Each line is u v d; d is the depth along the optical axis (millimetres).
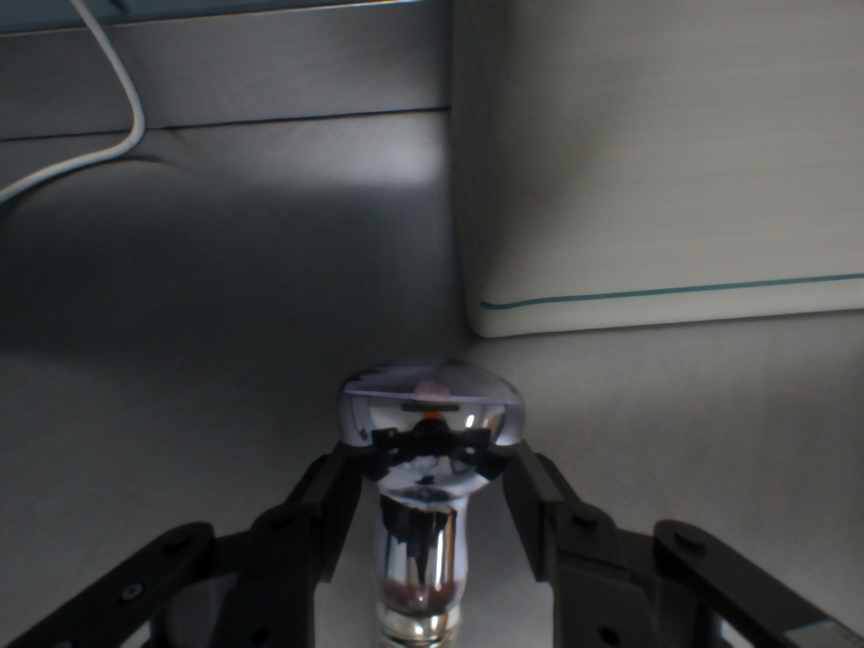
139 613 51
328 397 142
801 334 142
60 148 231
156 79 205
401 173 200
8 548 123
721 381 135
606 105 54
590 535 64
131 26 180
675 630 60
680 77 52
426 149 209
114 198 205
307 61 198
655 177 70
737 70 51
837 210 83
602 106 54
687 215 81
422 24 183
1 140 239
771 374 135
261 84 209
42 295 175
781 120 59
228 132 228
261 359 151
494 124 66
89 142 232
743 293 124
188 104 219
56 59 194
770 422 127
